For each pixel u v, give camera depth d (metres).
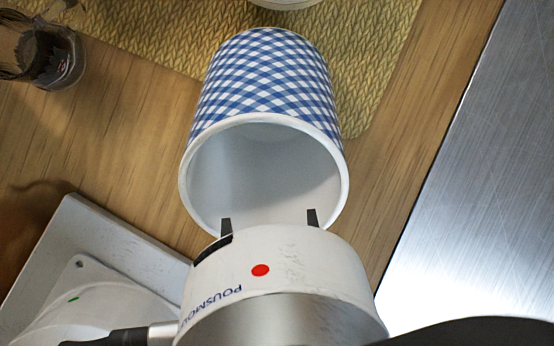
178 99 0.362
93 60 0.358
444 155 0.368
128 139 0.365
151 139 0.365
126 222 0.370
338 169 0.260
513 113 0.365
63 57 0.316
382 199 0.373
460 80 0.363
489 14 0.358
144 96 0.361
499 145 0.368
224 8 0.351
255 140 0.355
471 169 0.370
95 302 0.320
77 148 0.365
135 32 0.352
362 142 0.368
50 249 0.357
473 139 0.367
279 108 0.230
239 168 0.323
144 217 0.372
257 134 0.357
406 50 0.360
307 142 0.336
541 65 0.361
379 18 0.353
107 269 0.354
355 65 0.357
